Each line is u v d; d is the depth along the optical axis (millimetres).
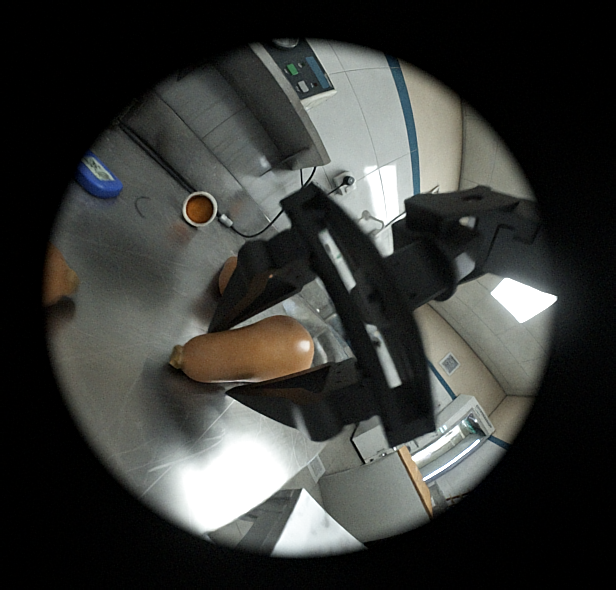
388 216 700
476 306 1258
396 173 515
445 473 641
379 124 322
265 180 397
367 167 464
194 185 305
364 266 61
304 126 179
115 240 58
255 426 83
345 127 323
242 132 261
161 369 57
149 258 88
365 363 52
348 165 441
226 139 259
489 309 1029
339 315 58
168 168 217
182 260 131
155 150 173
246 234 490
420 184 607
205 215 200
